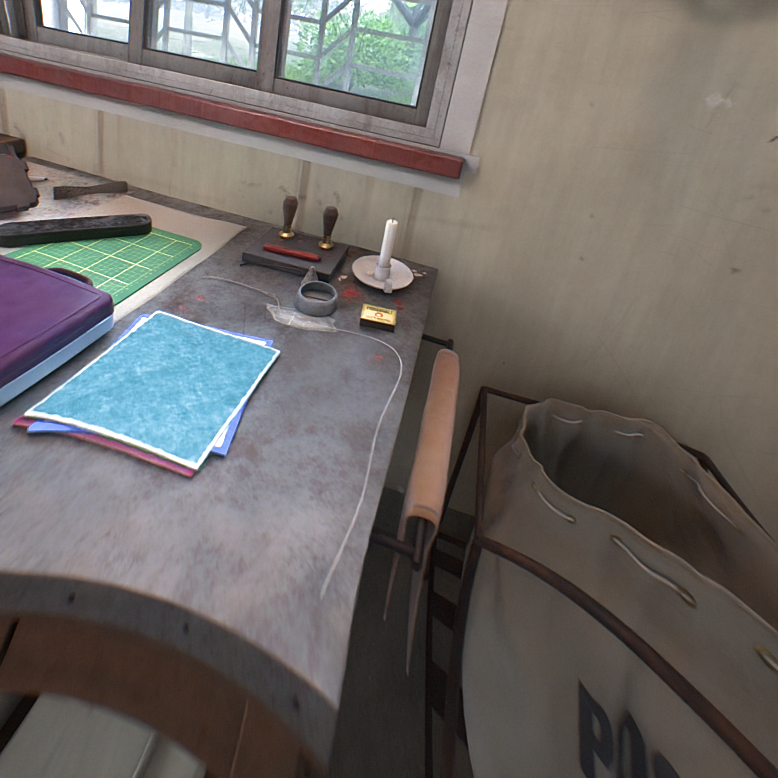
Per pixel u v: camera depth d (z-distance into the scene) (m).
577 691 0.632
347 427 0.479
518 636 0.659
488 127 0.776
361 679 0.892
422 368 0.935
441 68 0.765
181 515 0.363
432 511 0.469
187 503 0.371
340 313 0.672
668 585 0.577
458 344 0.900
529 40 0.726
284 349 0.577
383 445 0.464
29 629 0.416
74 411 0.425
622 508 0.801
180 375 0.493
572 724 0.643
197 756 0.399
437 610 0.865
